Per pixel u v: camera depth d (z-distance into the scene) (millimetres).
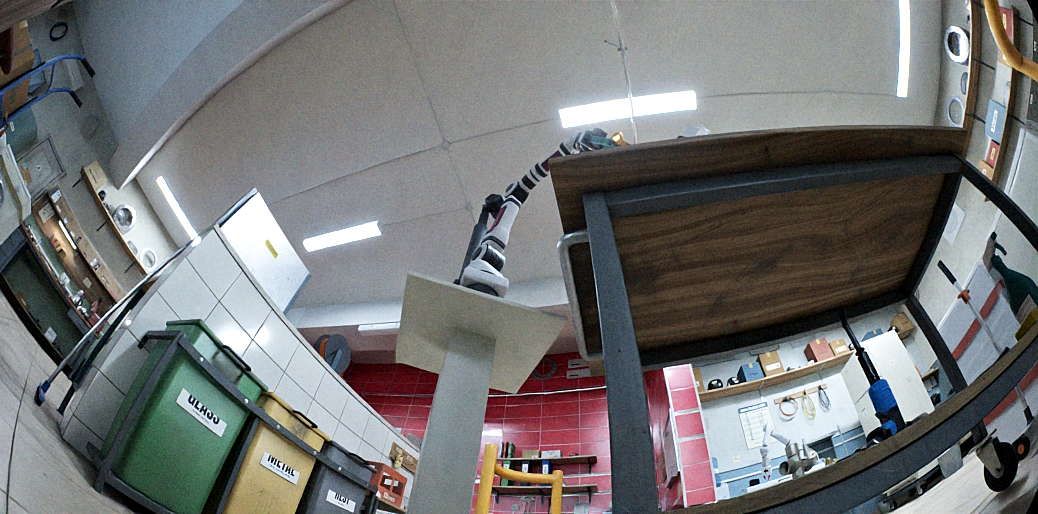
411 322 764
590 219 566
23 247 1389
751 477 2712
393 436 2249
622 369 341
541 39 2486
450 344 720
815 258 657
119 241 3303
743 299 766
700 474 1931
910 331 2646
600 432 3845
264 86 2823
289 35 2379
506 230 1078
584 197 625
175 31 2267
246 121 3079
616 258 476
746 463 2863
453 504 477
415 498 466
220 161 3426
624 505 233
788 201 582
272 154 3342
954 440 99
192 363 737
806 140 493
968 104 1034
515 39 2507
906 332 2661
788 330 785
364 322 4335
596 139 870
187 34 2325
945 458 833
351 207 3722
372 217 3783
